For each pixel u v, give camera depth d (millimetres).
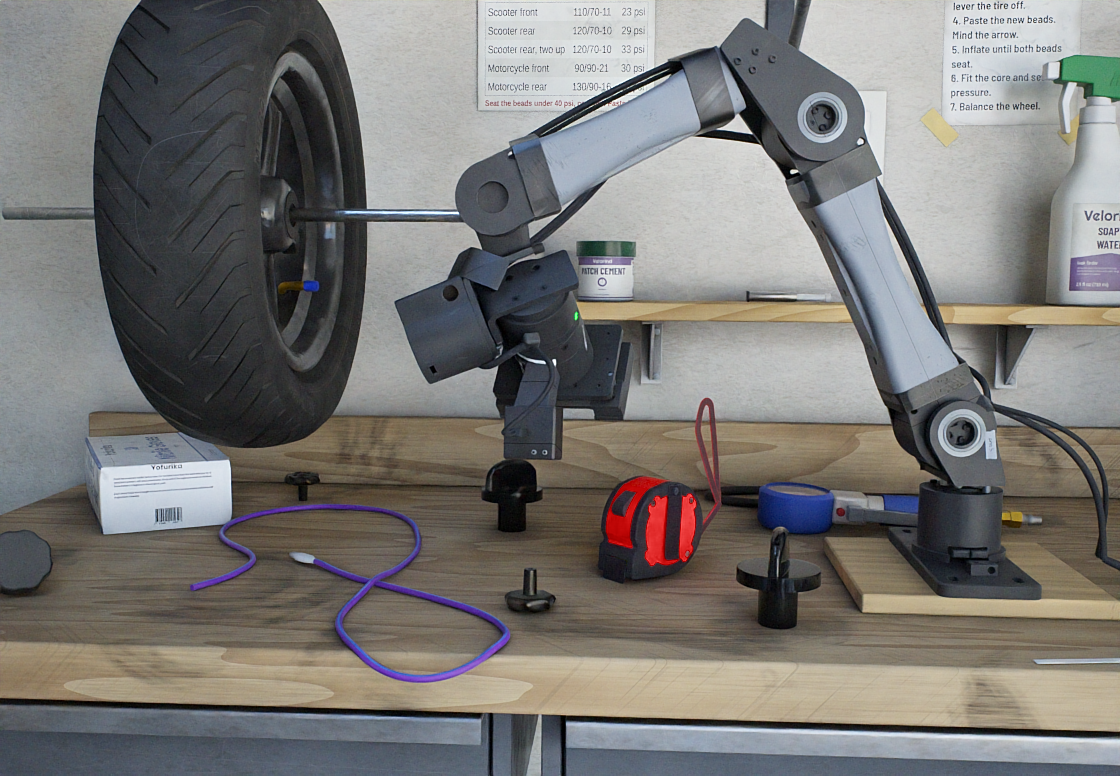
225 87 822
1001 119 1268
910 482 1293
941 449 872
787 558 801
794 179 877
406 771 783
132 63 828
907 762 763
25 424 1371
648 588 902
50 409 1367
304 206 1122
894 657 744
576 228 1309
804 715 733
